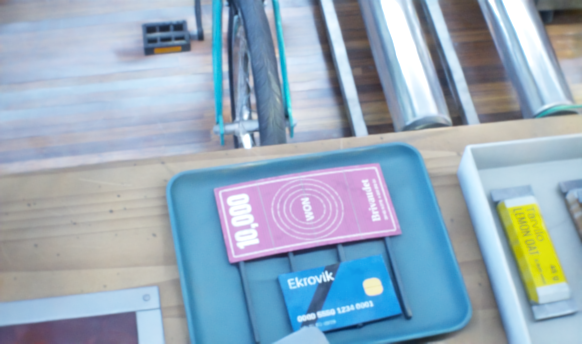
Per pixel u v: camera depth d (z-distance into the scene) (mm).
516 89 1962
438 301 748
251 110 1927
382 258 757
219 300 735
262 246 754
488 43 2199
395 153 819
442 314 742
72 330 712
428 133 844
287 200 778
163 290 741
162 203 785
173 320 727
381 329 731
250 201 776
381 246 772
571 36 2234
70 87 2043
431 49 2175
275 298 740
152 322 721
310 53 2142
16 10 2158
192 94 2054
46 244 756
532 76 1926
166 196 789
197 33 1830
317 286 739
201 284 742
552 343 733
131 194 788
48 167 1925
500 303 744
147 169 803
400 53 1924
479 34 2213
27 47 2098
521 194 799
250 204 775
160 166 805
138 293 734
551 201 808
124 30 2143
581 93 2136
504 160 815
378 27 1982
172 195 775
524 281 752
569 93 1906
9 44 2099
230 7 1723
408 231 782
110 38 2127
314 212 773
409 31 1956
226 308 732
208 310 730
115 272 747
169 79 2073
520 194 799
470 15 2246
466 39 2201
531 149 808
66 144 1959
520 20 2000
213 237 766
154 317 723
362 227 770
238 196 779
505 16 2021
